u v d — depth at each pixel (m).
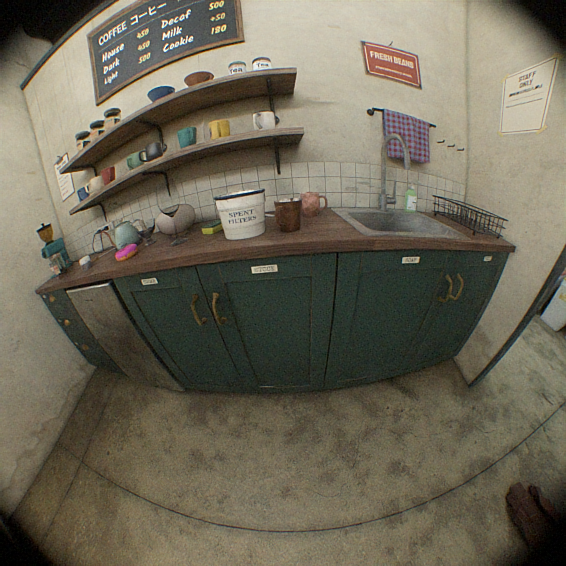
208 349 0.732
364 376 0.869
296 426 0.817
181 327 0.665
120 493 0.344
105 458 0.478
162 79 0.415
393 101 0.500
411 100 0.473
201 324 0.589
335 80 0.479
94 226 0.812
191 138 0.496
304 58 0.415
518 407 0.401
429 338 0.718
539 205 0.248
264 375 0.832
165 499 0.399
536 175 0.221
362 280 0.551
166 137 0.615
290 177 0.761
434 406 0.711
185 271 0.524
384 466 0.530
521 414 0.360
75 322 0.704
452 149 0.574
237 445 0.733
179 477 0.527
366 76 0.442
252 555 0.232
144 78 0.385
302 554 0.233
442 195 0.736
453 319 0.669
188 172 0.732
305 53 0.396
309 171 0.744
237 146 0.602
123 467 0.476
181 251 0.513
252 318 0.632
